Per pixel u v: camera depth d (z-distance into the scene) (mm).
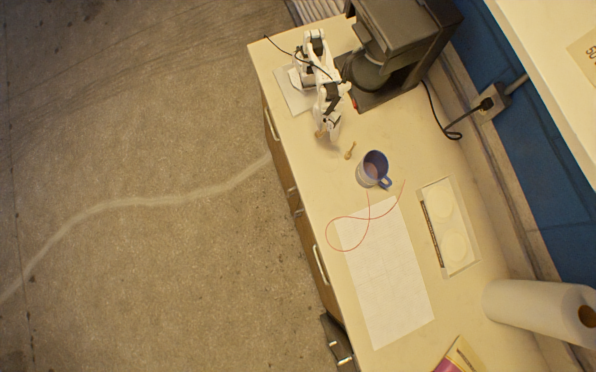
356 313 812
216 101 1964
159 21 2134
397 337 793
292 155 918
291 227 1776
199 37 2088
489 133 796
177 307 1669
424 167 909
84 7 2202
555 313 551
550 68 371
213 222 1785
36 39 2138
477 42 729
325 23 1032
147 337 1625
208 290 1694
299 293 1690
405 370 770
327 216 876
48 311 1643
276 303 1678
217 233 1770
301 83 890
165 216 1793
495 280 802
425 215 860
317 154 919
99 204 1809
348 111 951
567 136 358
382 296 821
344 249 853
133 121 1940
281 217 1790
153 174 1854
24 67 2075
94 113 1960
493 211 842
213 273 1717
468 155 897
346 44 1011
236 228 1776
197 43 2075
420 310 809
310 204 884
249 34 2087
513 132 704
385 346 788
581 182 560
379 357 781
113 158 1881
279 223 1782
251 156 1876
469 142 874
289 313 1664
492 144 797
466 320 797
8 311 1639
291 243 1755
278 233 1769
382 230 865
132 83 2009
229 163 1867
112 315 1650
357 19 735
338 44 1011
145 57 2058
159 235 1766
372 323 804
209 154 1881
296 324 1649
